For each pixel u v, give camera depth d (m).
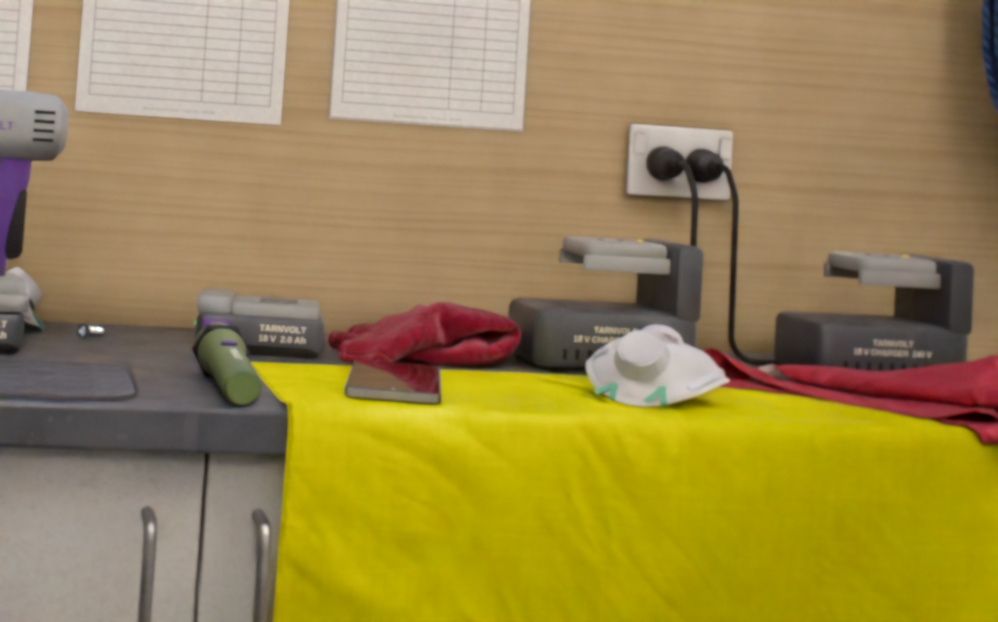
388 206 1.635
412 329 1.422
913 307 1.580
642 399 1.279
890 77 1.742
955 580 1.224
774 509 1.210
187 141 1.602
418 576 1.159
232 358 1.193
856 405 1.352
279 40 1.622
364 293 1.626
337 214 1.625
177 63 1.602
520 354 1.494
